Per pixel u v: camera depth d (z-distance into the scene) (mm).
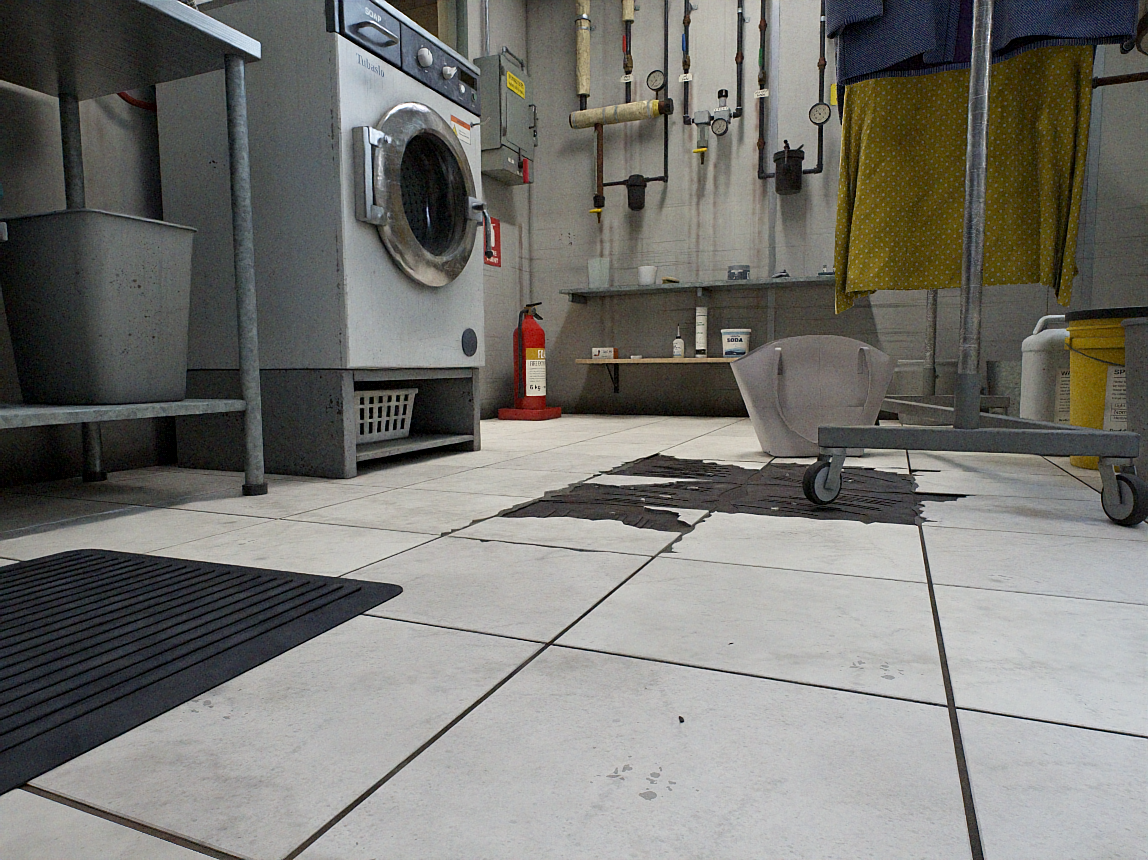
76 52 1375
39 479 1652
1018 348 3012
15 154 1588
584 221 3707
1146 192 2802
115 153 1791
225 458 1801
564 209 3744
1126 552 974
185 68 1452
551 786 444
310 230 1636
